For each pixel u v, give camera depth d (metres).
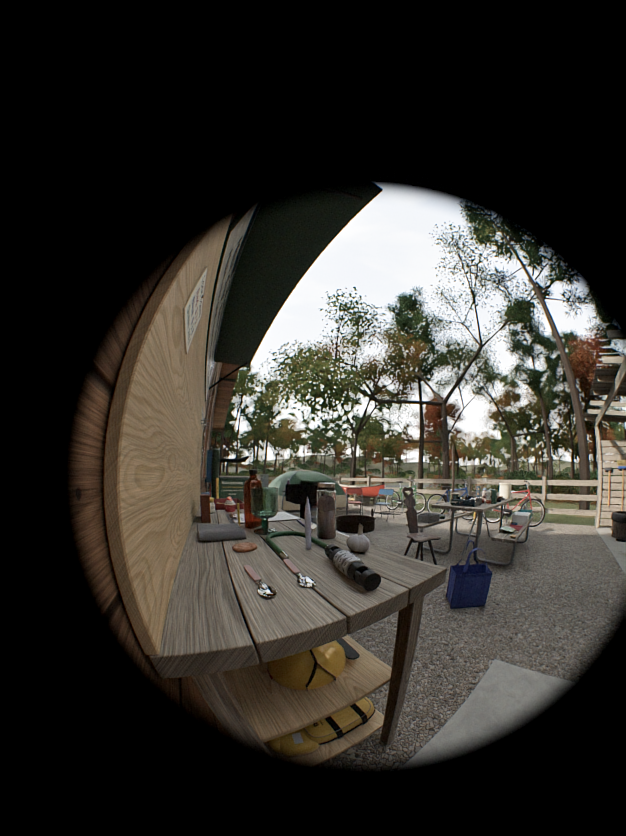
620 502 2.462
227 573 0.334
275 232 0.378
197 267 0.139
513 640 0.920
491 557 2.530
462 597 1.458
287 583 0.337
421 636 1.169
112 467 0.097
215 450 1.759
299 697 0.338
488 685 0.628
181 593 0.224
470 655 0.898
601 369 1.462
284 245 0.448
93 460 0.078
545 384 14.138
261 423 31.633
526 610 1.203
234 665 0.151
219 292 0.382
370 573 0.326
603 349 7.308
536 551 2.445
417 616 0.408
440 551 2.893
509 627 1.066
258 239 0.391
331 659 0.438
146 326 0.099
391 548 3.244
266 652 0.178
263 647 0.177
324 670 0.405
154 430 0.191
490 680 0.658
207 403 1.519
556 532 3.196
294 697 0.335
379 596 0.311
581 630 0.729
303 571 0.397
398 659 0.409
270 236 0.391
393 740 0.415
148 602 0.122
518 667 0.680
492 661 0.796
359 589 0.335
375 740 0.420
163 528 0.239
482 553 2.735
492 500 2.649
